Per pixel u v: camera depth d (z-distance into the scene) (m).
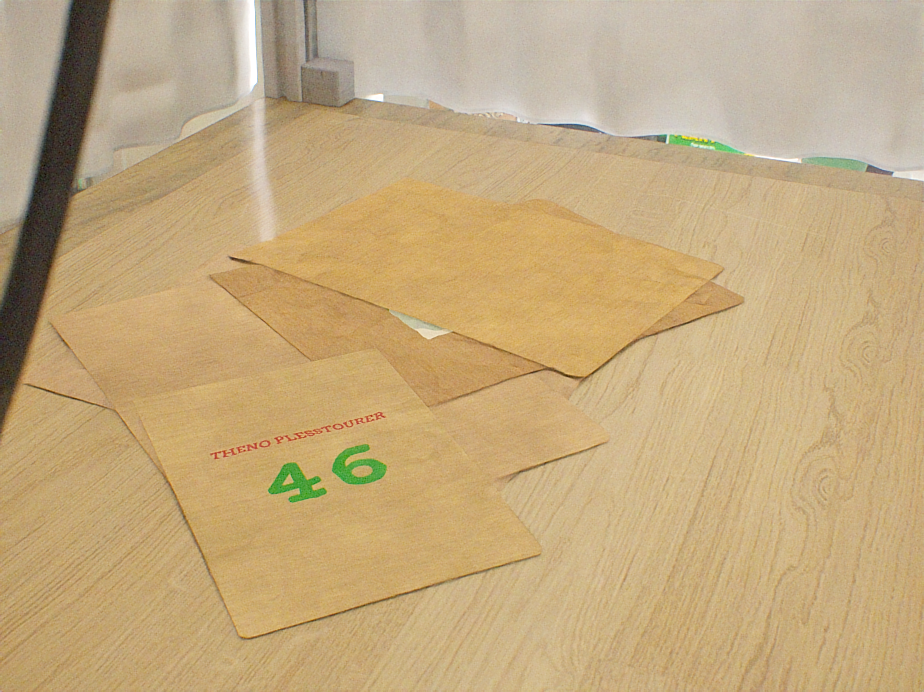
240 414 0.647
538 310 0.768
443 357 0.709
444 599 0.525
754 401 0.682
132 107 1.013
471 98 1.135
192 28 1.071
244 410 0.651
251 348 0.715
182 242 0.854
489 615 0.517
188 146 1.035
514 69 1.120
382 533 0.562
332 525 0.565
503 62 1.124
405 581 0.533
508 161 1.023
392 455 0.617
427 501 0.583
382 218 0.901
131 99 1.009
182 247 0.846
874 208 0.951
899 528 0.581
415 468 0.607
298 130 1.079
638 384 0.695
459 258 0.838
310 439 0.628
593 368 0.704
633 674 0.488
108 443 0.625
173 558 0.545
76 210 0.902
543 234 0.880
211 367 0.693
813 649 0.505
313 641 0.500
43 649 0.491
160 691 0.473
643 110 1.085
